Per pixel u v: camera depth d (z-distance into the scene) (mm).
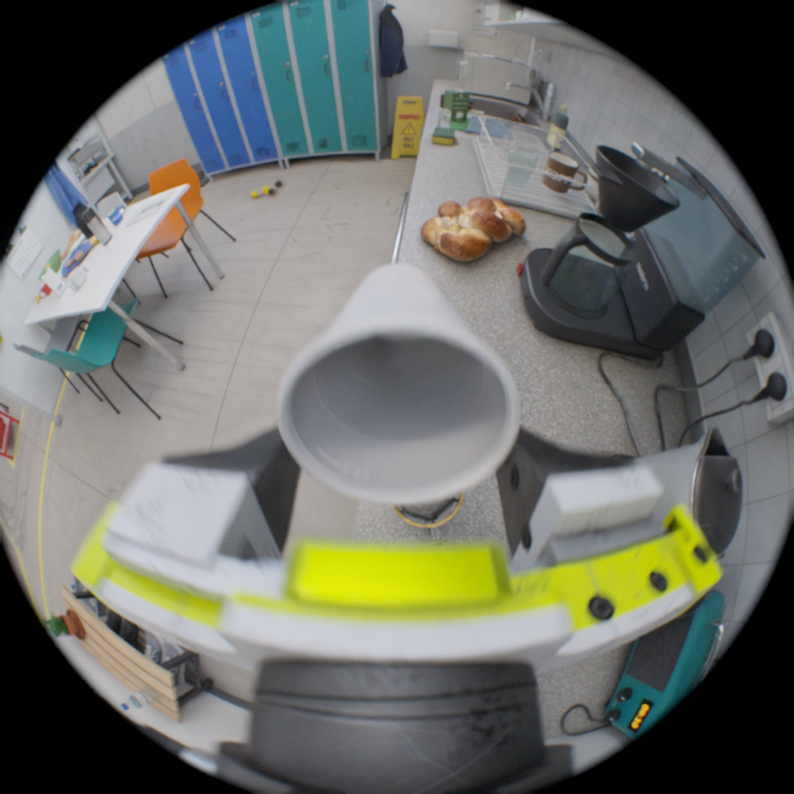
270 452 91
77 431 1380
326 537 1211
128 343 1597
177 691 705
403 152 2130
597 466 78
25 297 859
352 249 1750
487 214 481
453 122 822
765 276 175
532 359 460
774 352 165
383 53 1181
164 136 1833
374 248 1748
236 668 958
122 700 392
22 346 722
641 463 288
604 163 225
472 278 517
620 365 456
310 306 1605
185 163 1130
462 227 507
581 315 433
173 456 82
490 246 547
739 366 276
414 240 553
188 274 1771
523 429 111
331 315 1579
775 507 150
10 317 745
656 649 215
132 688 499
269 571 52
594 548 62
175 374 1493
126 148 1752
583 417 426
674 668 156
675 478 210
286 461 103
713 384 349
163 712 481
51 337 1122
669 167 179
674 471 217
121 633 763
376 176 2071
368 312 94
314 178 2104
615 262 328
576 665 288
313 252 1755
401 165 2139
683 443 400
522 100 985
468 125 814
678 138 262
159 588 51
